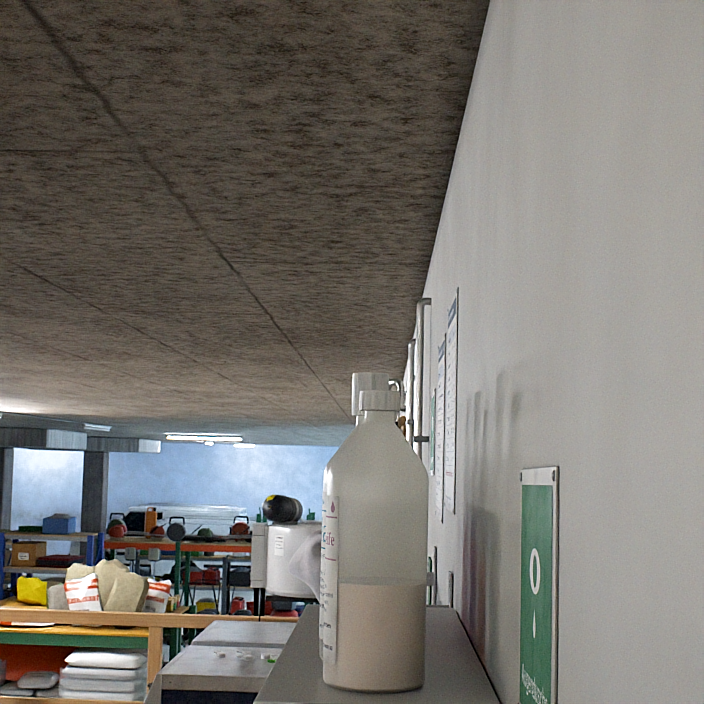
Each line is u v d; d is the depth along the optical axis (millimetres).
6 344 5082
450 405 1739
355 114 1605
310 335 4436
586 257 585
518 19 921
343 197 2112
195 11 1245
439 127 1657
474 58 1371
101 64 1420
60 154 1851
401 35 1303
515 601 863
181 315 3908
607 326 526
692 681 368
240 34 1311
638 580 451
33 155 1860
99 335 4614
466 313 1465
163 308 3736
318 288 3229
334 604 977
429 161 1846
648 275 445
